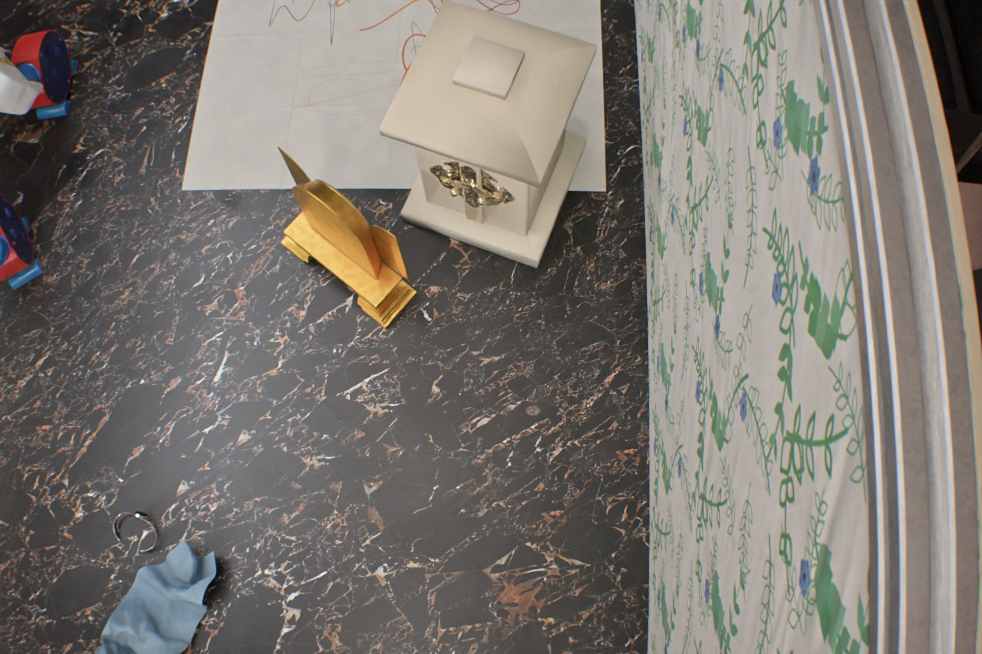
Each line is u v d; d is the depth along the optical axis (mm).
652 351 1050
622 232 1131
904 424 267
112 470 1071
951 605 250
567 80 927
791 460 479
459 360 1092
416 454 1061
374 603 1012
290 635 1004
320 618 1009
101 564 1036
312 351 1104
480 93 902
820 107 433
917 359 273
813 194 449
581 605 1000
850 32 311
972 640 245
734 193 634
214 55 1243
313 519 1044
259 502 1052
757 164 566
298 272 1136
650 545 1009
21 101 1048
